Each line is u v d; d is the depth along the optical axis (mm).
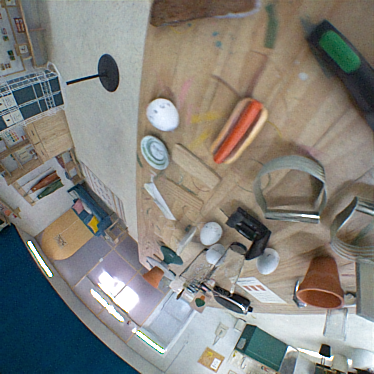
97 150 2592
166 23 191
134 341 3157
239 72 200
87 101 1885
